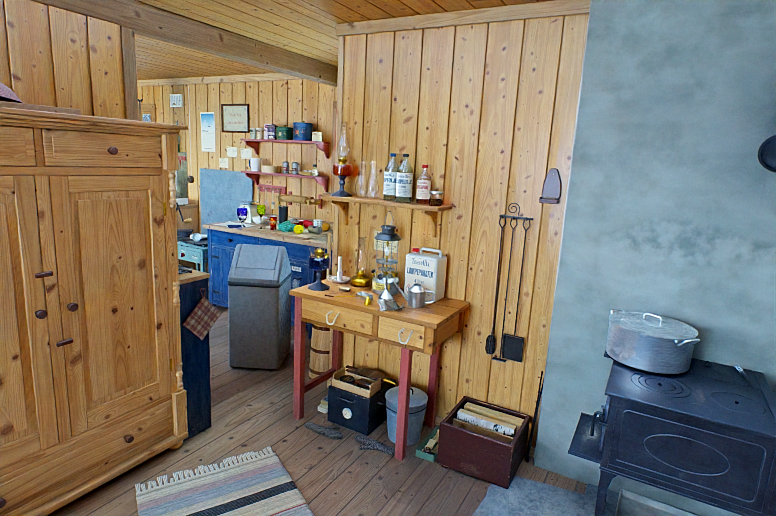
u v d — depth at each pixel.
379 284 2.576
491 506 2.089
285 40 3.131
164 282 2.195
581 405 2.252
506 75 2.275
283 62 3.389
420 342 2.239
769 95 1.751
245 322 3.233
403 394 2.326
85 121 1.760
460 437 2.285
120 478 2.158
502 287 2.440
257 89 4.579
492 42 2.286
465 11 2.306
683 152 1.904
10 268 1.660
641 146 1.974
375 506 2.069
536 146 2.255
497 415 2.447
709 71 1.827
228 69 4.371
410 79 2.520
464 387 2.628
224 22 2.770
